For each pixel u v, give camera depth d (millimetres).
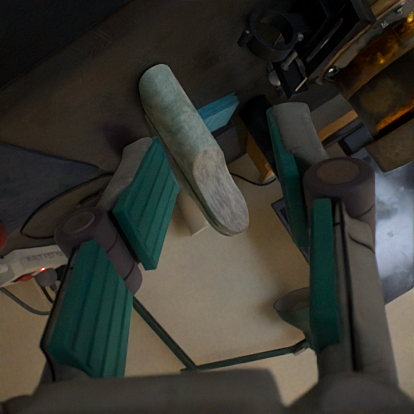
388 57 381
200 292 943
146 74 279
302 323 797
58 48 239
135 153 117
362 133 788
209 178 300
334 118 922
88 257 80
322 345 55
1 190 321
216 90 404
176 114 275
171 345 866
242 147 813
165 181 126
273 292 924
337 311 52
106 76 258
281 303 889
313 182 76
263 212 933
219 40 303
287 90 363
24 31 251
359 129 789
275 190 931
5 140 259
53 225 525
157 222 111
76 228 89
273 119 109
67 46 237
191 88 360
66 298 71
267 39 356
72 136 311
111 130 344
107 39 234
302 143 91
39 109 248
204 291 942
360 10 267
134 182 103
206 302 941
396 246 731
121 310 89
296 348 839
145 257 103
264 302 926
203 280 943
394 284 727
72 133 306
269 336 922
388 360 52
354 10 266
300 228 92
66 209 491
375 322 56
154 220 109
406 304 892
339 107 921
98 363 70
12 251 522
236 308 932
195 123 276
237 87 434
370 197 74
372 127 438
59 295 73
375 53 387
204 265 944
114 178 109
